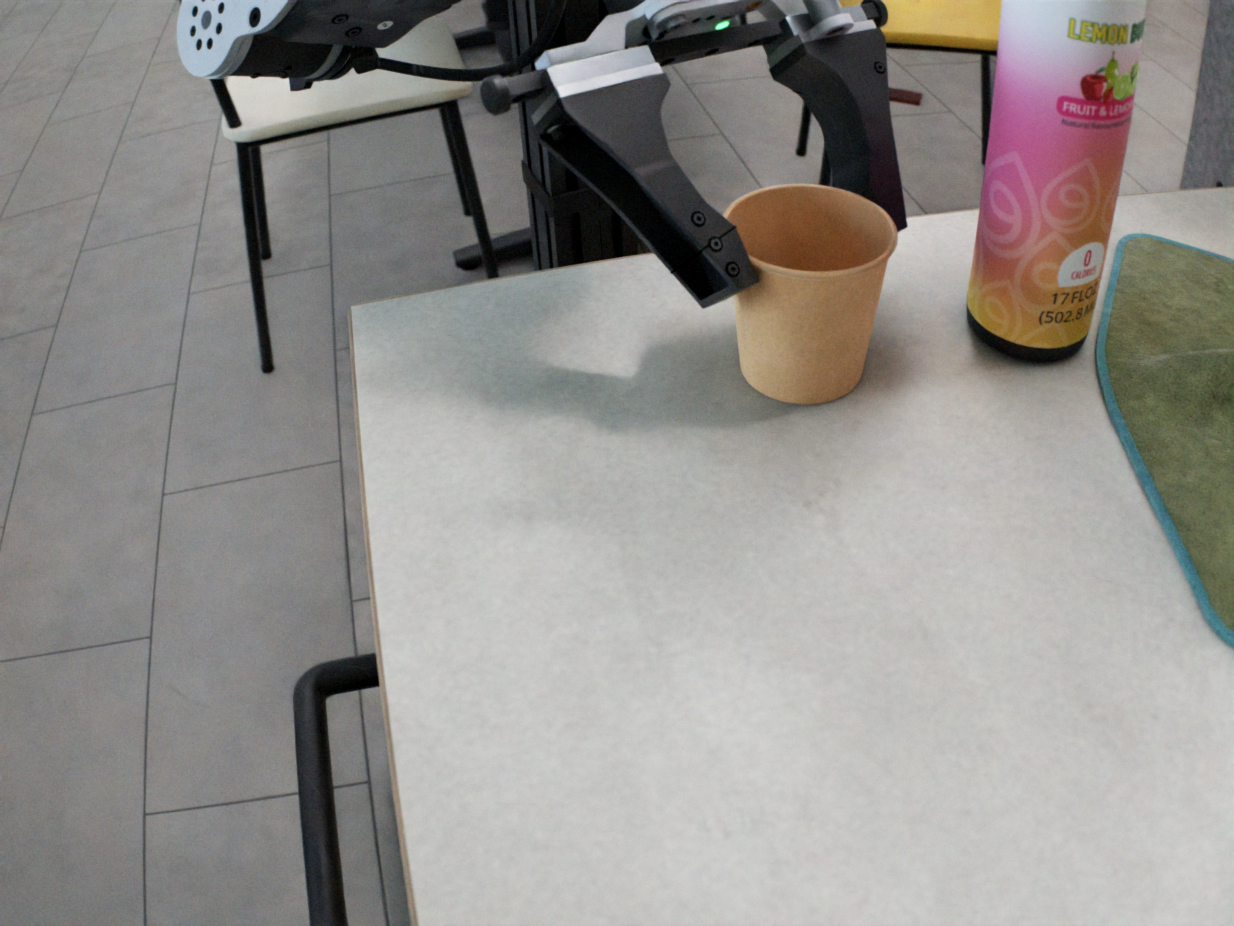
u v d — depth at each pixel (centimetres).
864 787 29.0
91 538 166.3
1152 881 25.7
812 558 35.3
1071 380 41.2
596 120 35.4
